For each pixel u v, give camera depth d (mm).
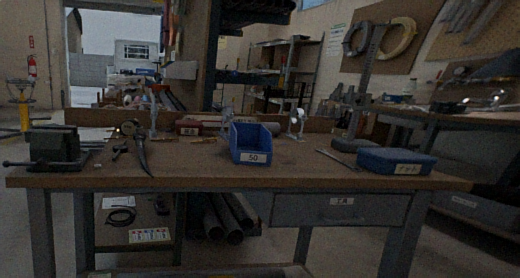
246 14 1559
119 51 9230
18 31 5609
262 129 963
